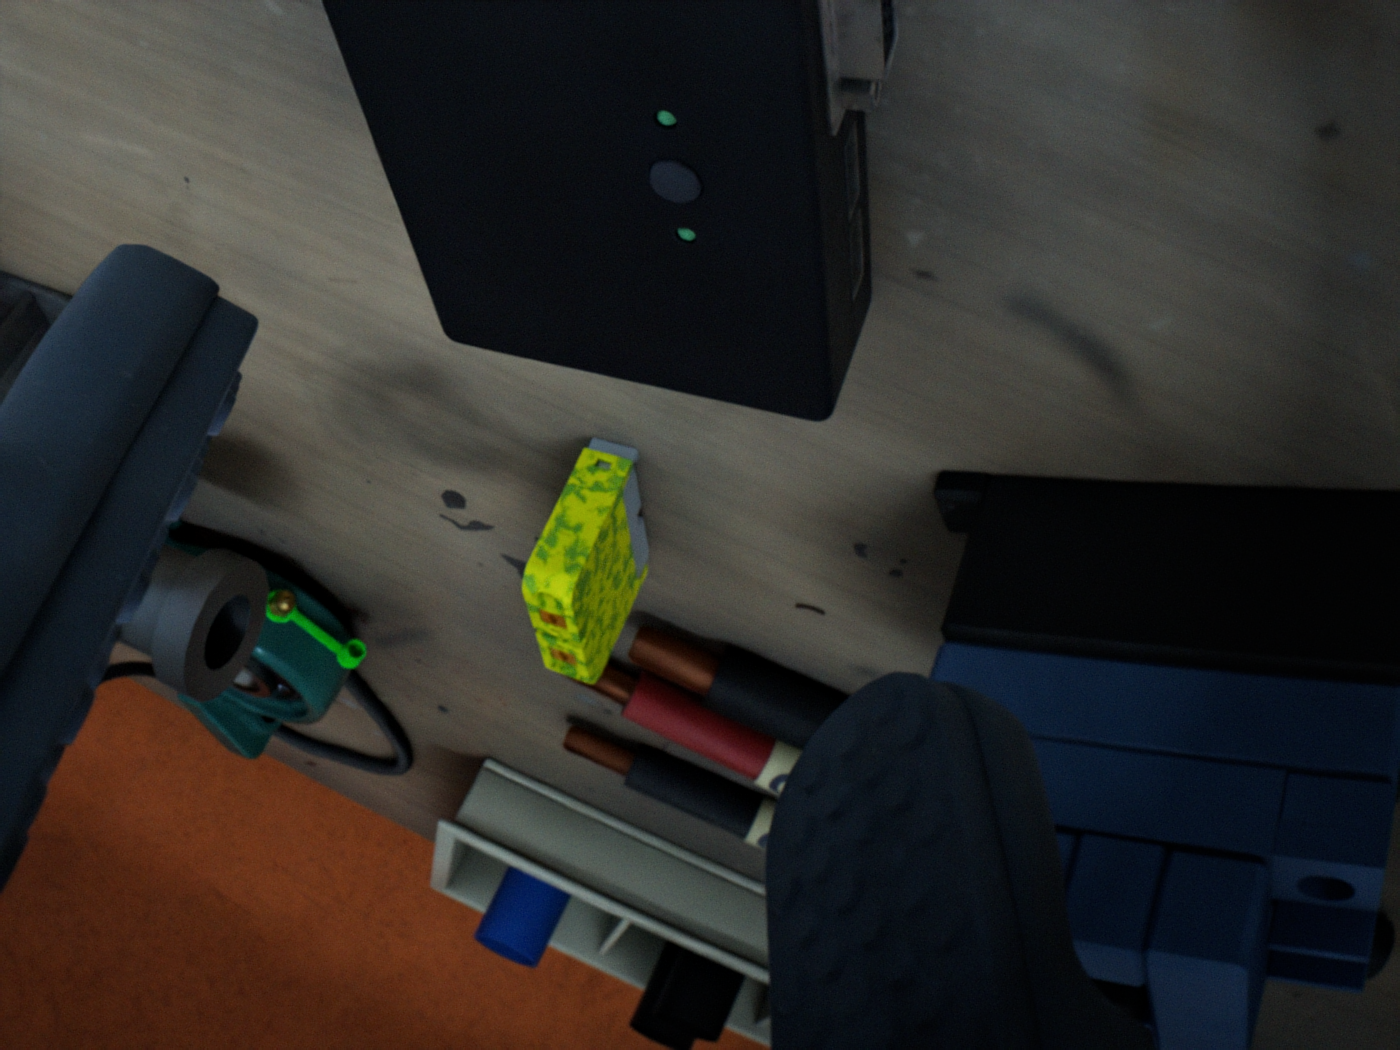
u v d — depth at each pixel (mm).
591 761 375
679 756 368
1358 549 165
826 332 177
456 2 169
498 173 188
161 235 302
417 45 178
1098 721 173
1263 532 177
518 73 172
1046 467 207
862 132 177
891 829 82
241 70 244
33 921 569
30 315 353
